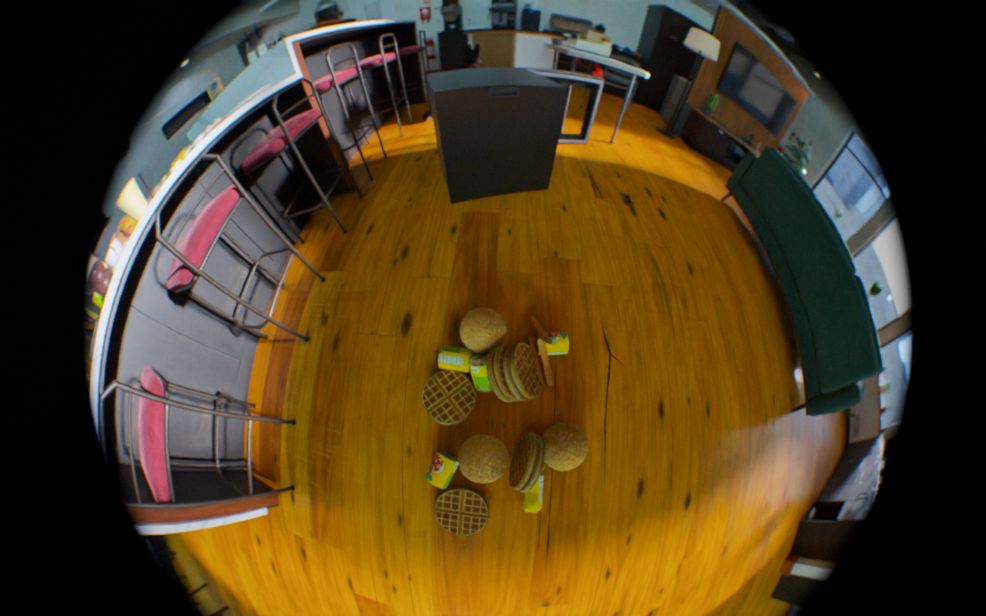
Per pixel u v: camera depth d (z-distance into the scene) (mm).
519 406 750
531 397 665
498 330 706
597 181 1198
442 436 709
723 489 579
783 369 775
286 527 491
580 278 930
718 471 618
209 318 477
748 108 837
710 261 1025
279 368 757
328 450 660
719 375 780
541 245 985
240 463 498
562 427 630
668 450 679
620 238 1026
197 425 345
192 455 268
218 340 531
